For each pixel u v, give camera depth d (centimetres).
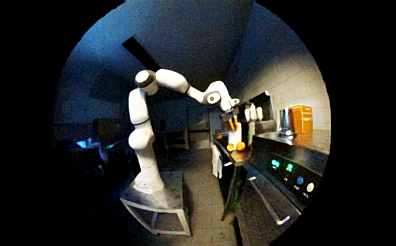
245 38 49.7
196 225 42.3
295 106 15.4
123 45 48.8
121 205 47.4
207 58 127.1
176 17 32.2
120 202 52.0
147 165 36.2
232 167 135.0
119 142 145.6
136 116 35.2
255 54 52.9
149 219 43.4
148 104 381.9
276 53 21.8
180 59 128.4
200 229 35.8
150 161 37.5
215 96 40.6
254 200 20.4
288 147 11.2
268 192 14.1
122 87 130.7
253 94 92.1
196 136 375.5
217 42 80.5
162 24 40.4
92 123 101.3
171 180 48.6
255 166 29.4
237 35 53.9
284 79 29.0
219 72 177.7
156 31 50.7
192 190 111.3
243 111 135.3
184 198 59.4
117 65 87.1
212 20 36.5
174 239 20.9
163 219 48.8
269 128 44.9
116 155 129.2
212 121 357.3
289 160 9.6
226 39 69.5
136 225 26.4
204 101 43.0
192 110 375.5
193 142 378.1
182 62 138.9
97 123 88.7
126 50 64.2
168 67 150.3
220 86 40.3
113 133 130.2
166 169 190.1
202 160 240.0
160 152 340.1
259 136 29.2
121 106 211.6
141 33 44.6
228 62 132.0
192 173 169.4
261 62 50.6
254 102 71.3
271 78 46.4
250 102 74.1
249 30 30.7
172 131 387.2
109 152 110.9
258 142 29.4
